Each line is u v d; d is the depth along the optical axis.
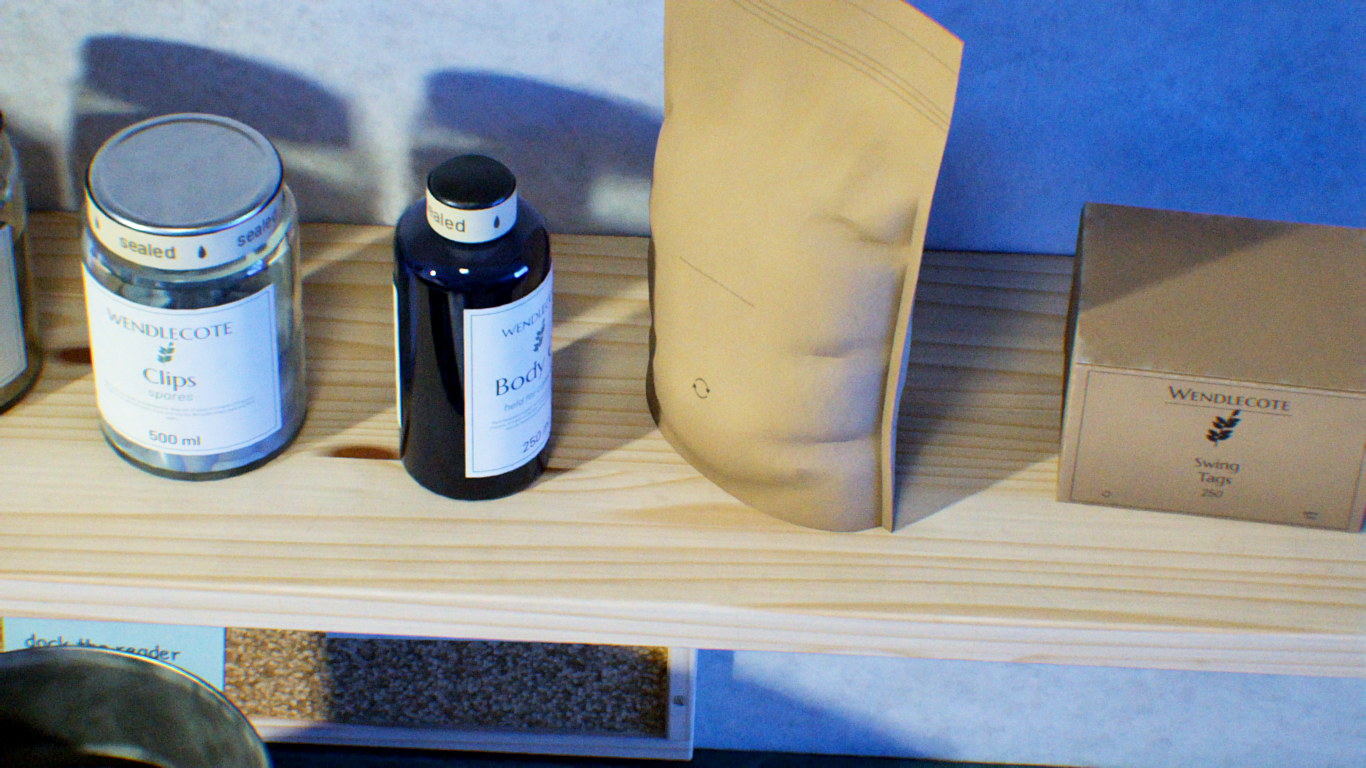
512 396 1.346
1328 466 1.361
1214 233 1.402
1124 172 1.475
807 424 1.335
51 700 1.522
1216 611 1.349
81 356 1.436
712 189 1.313
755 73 1.294
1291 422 1.348
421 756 1.713
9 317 1.381
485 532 1.368
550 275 1.332
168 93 1.463
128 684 1.512
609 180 1.487
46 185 1.498
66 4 1.434
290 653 1.672
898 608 1.345
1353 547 1.378
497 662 1.672
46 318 1.453
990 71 1.442
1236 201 1.484
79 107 1.469
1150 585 1.358
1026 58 1.437
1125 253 1.391
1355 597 1.357
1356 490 1.368
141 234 1.305
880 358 1.320
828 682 1.690
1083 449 1.371
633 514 1.378
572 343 1.452
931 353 1.455
